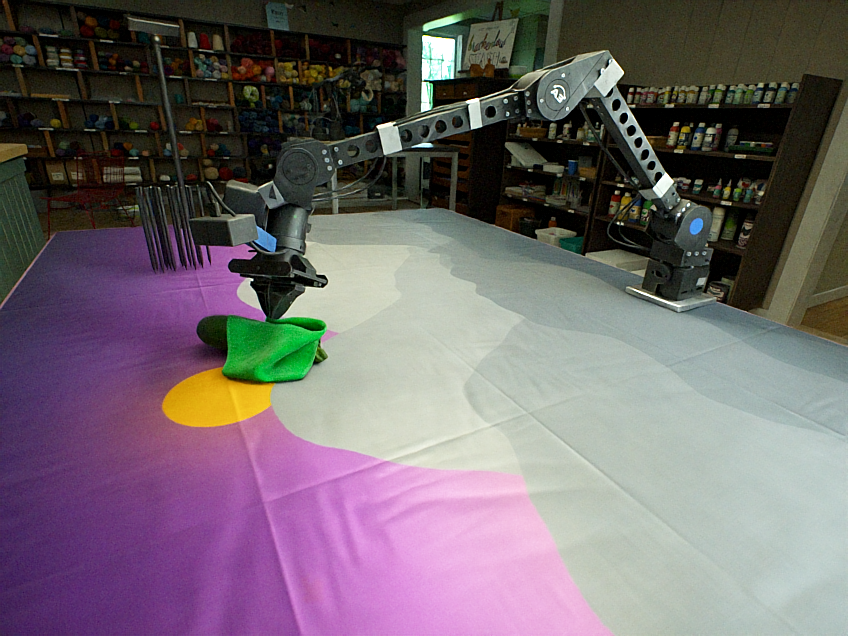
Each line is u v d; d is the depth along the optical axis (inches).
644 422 21.77
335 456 18.75
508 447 19.70
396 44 232.82
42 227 168.01
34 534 14.81
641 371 26.33
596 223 132.10
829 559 15.13
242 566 14.06
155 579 13.56
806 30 94.21
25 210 69.04
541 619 12.92
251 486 17.07
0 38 166.80
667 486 17.93
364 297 35.36
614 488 17.71
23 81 172.91
